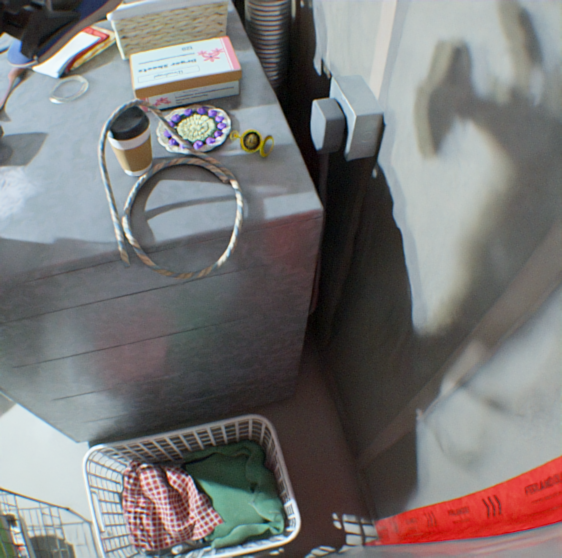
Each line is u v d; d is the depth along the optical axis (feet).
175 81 2.627
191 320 3.064
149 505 4.291
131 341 3.101
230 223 2.378
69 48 3.045
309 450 4.957
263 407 5.184
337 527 4.550
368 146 2.595
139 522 4.166
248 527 4.157
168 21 2.853
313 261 2.833
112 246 2.307
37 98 2.887
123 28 2.801
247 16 3.309
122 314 2.778
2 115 2.820
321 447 4.974
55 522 4.450
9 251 2.290
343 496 4.714
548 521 1.254
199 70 2.668
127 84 2.918
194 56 2.741
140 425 4.700
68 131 2.710
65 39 1.616
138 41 2.927
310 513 4.626
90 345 3.008
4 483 4.610
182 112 2.748
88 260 2.281
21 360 2.946
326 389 5.290
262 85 2.900
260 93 2.860
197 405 4.543
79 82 2.950
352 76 2.538
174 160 2.536
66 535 4.387
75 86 2.930
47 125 2.744
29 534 4.337
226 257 2.382
